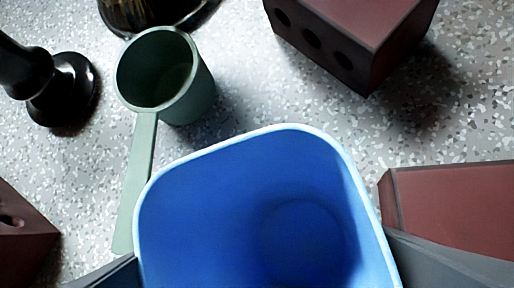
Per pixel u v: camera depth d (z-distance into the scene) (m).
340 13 0.144
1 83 0.195
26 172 0.235
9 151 0.244
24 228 0.195
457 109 0.171
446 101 0.173
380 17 0.139
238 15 0.219
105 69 0.238
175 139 0.210
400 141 0.174
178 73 0.217
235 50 0.213
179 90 0.214
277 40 0.207
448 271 0.063
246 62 0.209
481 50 0.174
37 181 0.231
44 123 0.230
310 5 0.149
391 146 0.175
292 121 0.192
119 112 0.226
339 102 0.188
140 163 0.169
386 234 0.090
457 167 0.118
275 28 0.201
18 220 0.202
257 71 0.206
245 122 0.200
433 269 0.068
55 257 0.213
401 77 0.182
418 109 0.176
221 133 0.202
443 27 0.182
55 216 0.220
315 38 0.179
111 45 0.242
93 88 0.227
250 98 0.203
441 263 0.065
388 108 0.180
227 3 0.224
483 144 0.164
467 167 0.118
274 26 0.199
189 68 0.216
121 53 0.189
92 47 0.246
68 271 0.208
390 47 0.149
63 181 0.225
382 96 0.182
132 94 0.195
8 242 0.183
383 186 0.150
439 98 0.174
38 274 0.213
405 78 0.181
